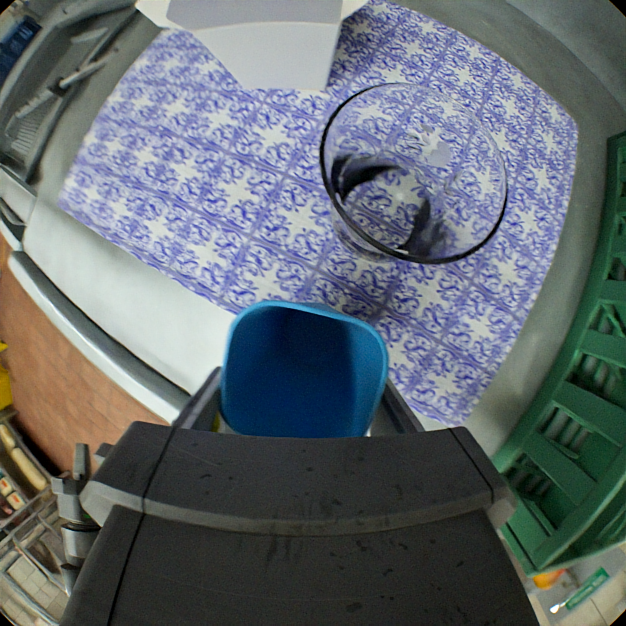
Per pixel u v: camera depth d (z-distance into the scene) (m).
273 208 0.182
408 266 0.182
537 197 0.164
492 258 0.176
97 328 0.207
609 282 0.137
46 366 1.271
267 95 0.168
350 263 0.185
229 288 0.193
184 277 0.194
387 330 0.190
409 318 0.187
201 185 0.183
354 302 0.188
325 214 0.181
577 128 0.141
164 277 0.197
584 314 0.162
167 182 0.183
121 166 0.183
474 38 0.138
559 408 0.178
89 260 0.200
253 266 0.189
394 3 0.136
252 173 0.179
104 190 0.187
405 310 0.187
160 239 0.191
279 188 0.180
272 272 0.189
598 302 0.150
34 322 1.228
